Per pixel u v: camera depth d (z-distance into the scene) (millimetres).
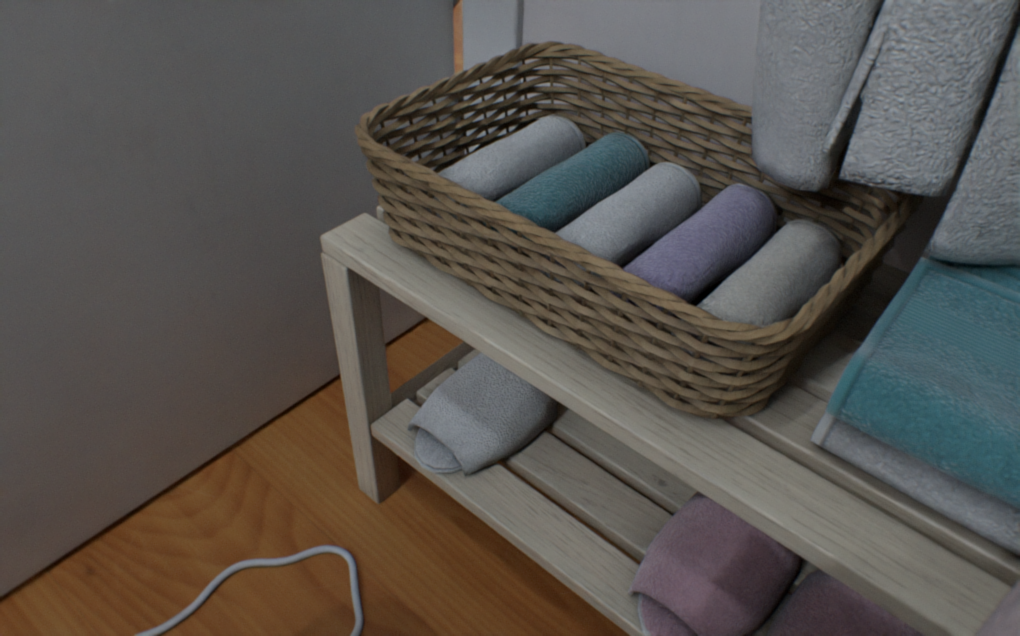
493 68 639
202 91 621
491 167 593
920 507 429
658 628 564
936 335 441
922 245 595
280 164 711
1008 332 444
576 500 654
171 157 627
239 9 614
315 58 688
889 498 434
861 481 442
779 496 432
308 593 713
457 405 683
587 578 601
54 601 700
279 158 707
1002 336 441
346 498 792
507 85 655
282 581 721
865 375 403
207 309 723
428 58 791
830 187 570
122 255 633
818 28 443
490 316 536
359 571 731
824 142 471
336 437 850
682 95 620
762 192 580
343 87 726
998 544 402
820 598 552
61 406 653
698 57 643
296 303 806
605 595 591
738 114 594
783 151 504
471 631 691
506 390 688
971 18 383
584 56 664
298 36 665
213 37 608
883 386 398
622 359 476
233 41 622
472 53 794
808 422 473
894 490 437
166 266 669
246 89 650
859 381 402
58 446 668
